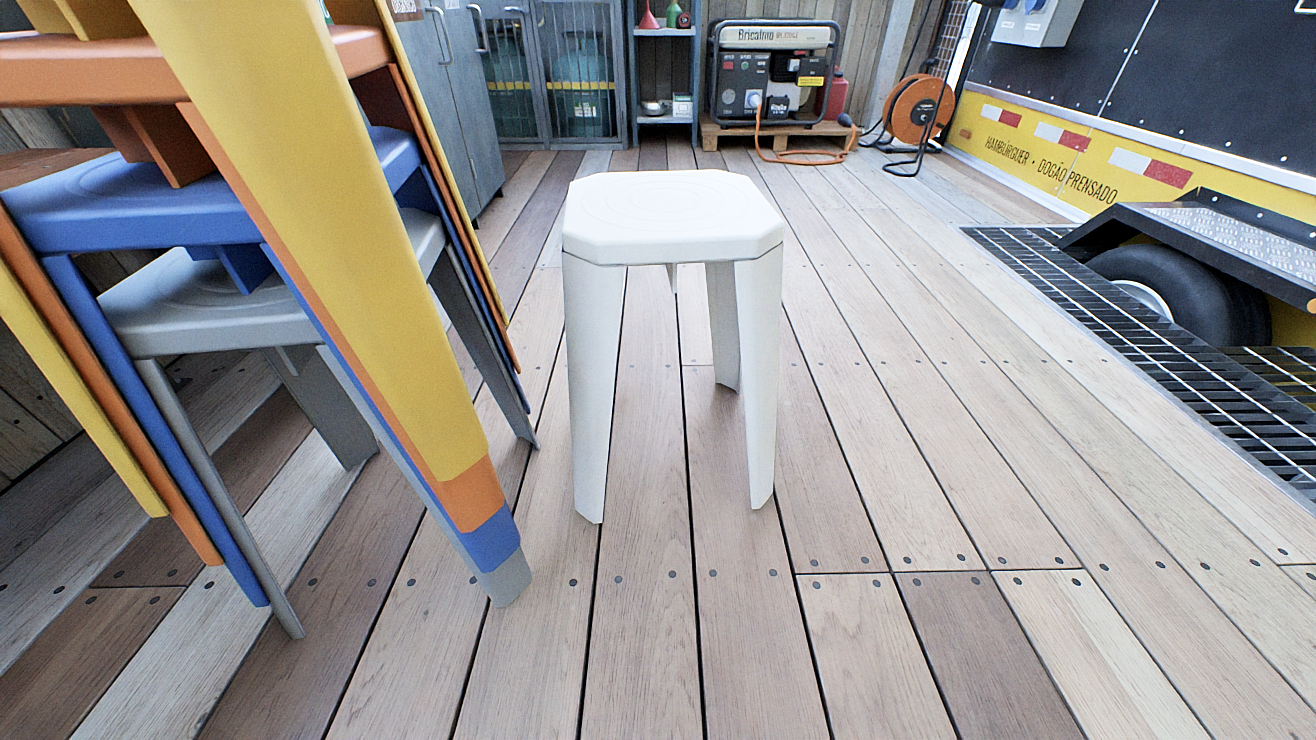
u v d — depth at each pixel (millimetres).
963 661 598
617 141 2523
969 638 619
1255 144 1250
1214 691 573
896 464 849
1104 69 1670
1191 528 748
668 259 521
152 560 701
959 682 579
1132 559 707
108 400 384
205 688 572
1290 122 1181
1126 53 1591
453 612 643
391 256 380
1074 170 1795
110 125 388
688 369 1061
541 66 2305
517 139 2506
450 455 471
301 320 388
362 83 502
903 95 2361
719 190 631
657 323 1210
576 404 650
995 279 1401
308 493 796
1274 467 847
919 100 2379
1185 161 1417
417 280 403
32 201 332
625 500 787
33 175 677
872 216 1798
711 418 939
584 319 568
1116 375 1048
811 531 742
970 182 2126
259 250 428
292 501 783
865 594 664
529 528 745
